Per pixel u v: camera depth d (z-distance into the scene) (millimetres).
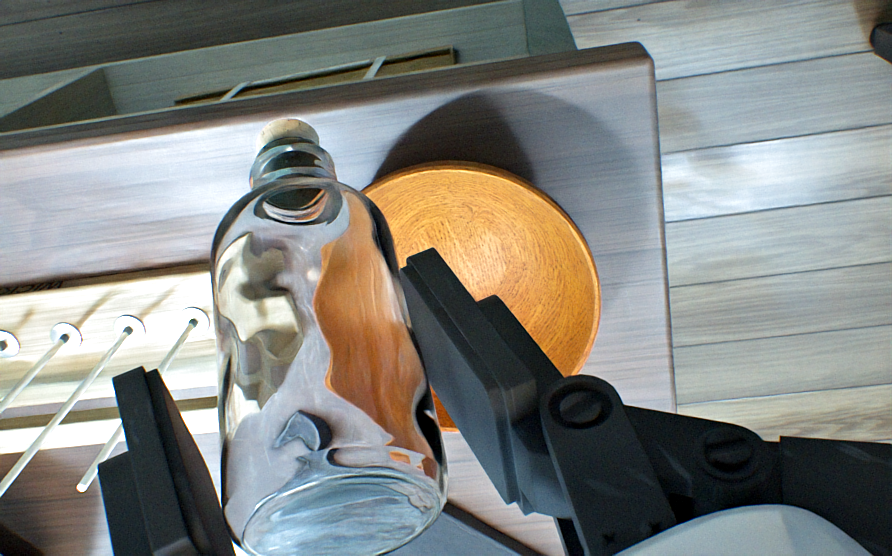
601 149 391
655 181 395
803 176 1329
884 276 1385
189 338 429
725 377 1475
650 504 119
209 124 398
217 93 1209
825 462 129
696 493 128
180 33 1301
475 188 381
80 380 443
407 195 383
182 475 133
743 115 1298
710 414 1505
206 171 406
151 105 1226
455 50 1170
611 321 424
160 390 147
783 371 1463
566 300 389
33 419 402
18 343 435
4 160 411
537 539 480
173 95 1218
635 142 388
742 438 129
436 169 343
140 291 420
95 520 494
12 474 325
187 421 389
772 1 1232
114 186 412
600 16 1254
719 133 1311
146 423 141
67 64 1331
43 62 1332
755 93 1284
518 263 403
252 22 1288
